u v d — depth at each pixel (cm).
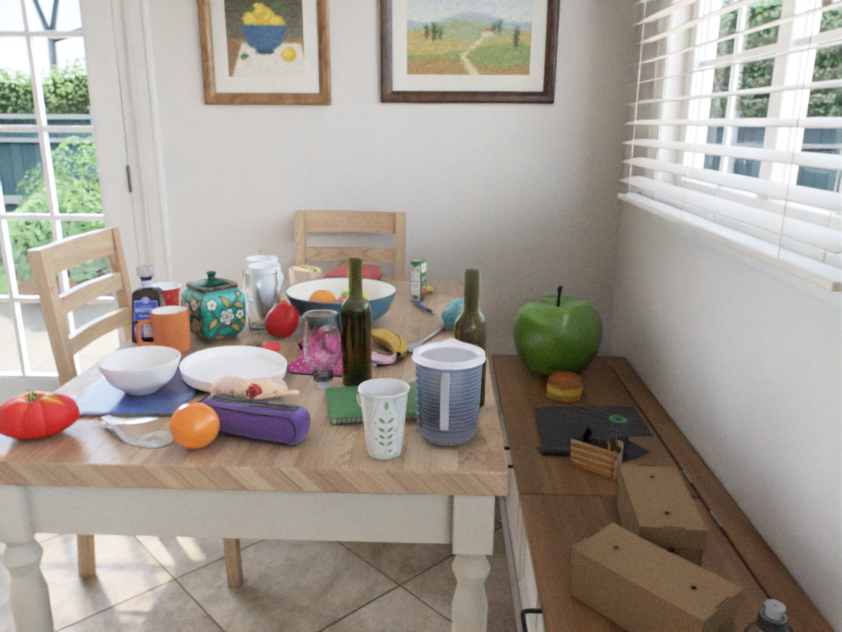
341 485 106.1
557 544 138.9
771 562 133.7
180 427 107.9
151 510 113.0
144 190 263.1
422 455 110.0
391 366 150.0
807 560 125.0
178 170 262.3
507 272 268.9
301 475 105.9
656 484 143.0
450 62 247.8
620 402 209.8
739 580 128.3
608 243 264.6
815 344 123.5
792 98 147.0
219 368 143.5
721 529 145.4
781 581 128.1
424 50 247.0
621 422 195.1
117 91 255.5
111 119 258.3
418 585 198.7
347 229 257.5
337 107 254.1
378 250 256.3
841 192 126.8
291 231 267.2
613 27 243.7
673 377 198.6
